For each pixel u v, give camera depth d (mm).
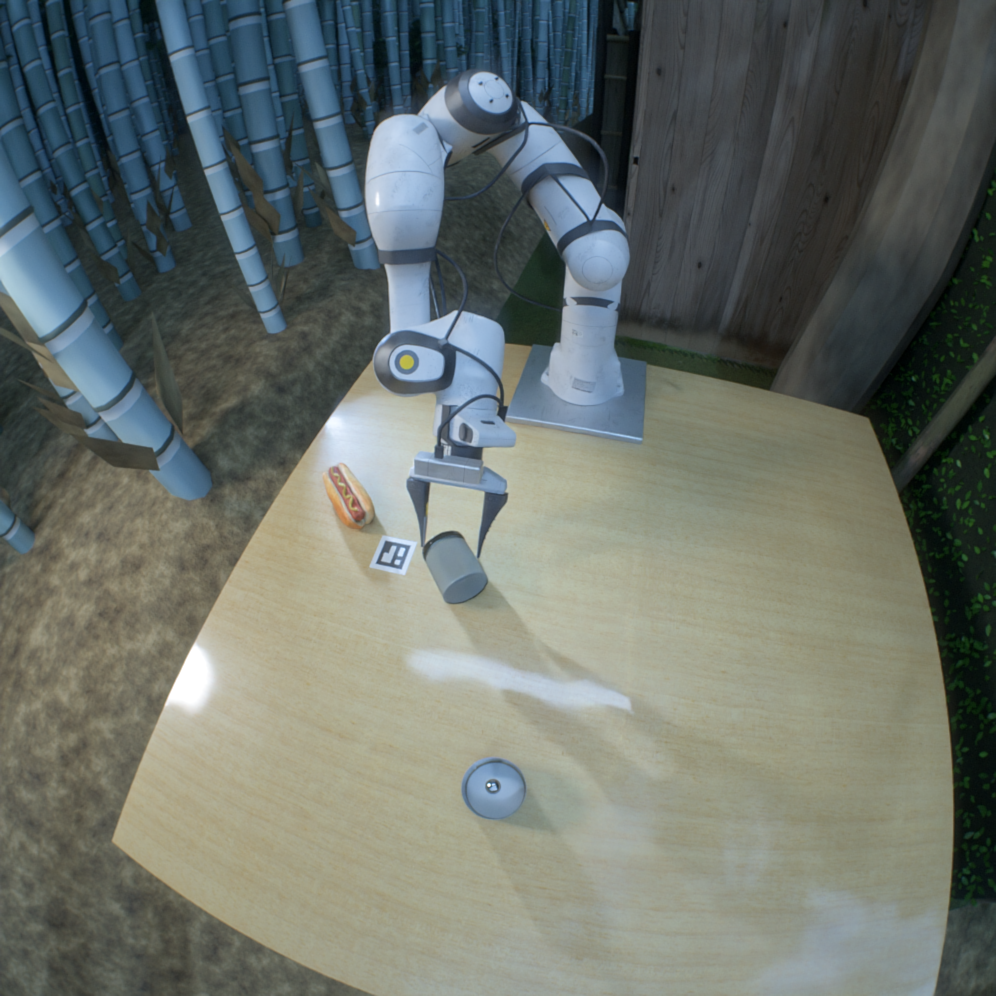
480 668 637
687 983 352
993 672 693
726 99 1323
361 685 618
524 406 953
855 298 1133
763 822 478
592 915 424
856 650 619
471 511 809
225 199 1230
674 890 436
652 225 1903
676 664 632
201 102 922
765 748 543
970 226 767
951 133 602
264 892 423
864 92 1052
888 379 1357
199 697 589
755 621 666
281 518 803
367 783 532
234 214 1292
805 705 575
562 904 435
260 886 427
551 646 657
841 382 1356
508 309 2663
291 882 437
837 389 1387
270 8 1309
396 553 757
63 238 1147
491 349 586
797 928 375
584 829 496
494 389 618
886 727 533
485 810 513
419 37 5129
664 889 439
